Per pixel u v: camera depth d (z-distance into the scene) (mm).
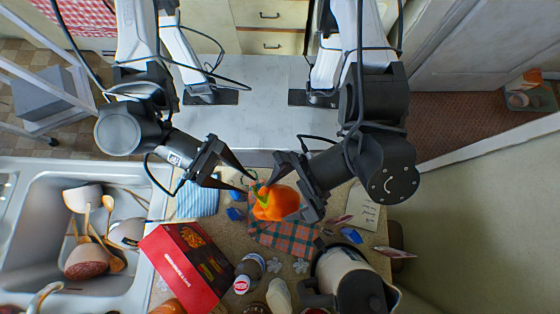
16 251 697
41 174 740
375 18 305
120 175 741
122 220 859
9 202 712
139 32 347
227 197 719
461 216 882
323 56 517
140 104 305
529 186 641
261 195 421
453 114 1806
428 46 1405
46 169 742
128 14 348
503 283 704
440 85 1771
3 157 751
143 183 853
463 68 1588
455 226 911
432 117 1797
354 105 263
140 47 342
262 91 810
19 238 704
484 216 781
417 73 1632
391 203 248
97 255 762
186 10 1437
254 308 582
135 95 336
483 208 786
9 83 1557
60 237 823
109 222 856
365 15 304
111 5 1278
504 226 709
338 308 447
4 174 743
